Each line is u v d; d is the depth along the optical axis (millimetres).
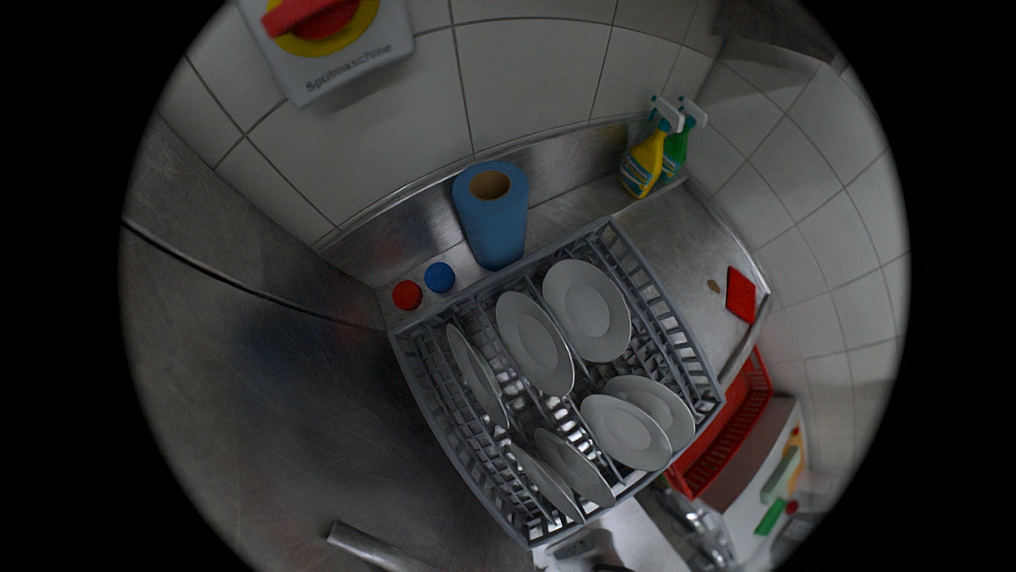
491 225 298
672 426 249
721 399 285
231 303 94
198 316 55
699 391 357
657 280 380
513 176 302
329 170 200
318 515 62
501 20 147
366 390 247
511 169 308
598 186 552
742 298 451
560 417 381
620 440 300
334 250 290
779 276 403
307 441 109
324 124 152
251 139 99
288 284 187
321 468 102
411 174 289
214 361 58
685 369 380
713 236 538
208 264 74
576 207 524
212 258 79
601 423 330
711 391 360
